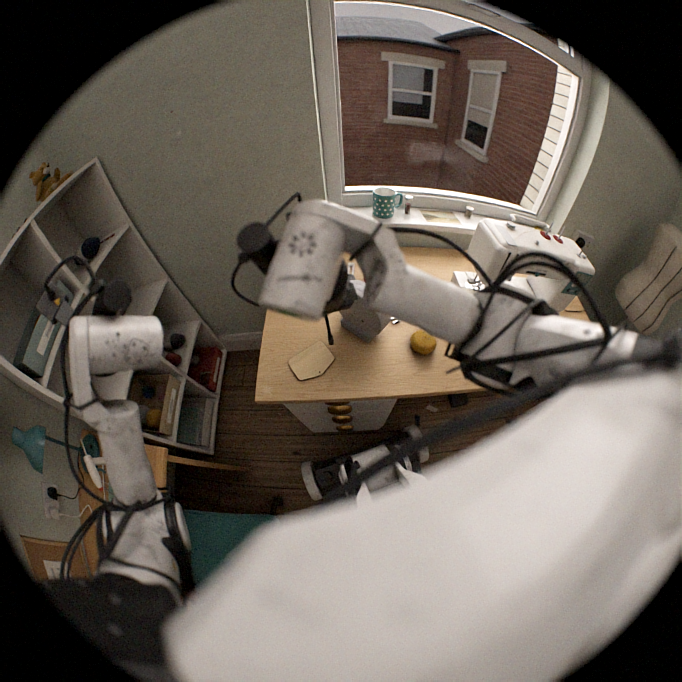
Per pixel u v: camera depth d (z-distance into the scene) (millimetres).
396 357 640
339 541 54
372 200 780
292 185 622
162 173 456
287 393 605
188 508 1062
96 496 131
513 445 67
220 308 1150
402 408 1324
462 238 822
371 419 974
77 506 391
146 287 832
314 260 208
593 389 69
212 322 1251
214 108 320
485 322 267
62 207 291
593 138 236
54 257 249
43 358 264
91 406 146
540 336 211
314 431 1186
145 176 436
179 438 1184
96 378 632
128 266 718
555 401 79
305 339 674
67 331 146
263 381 621
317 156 537
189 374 1377
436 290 247
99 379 630
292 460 1214
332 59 274
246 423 1307
